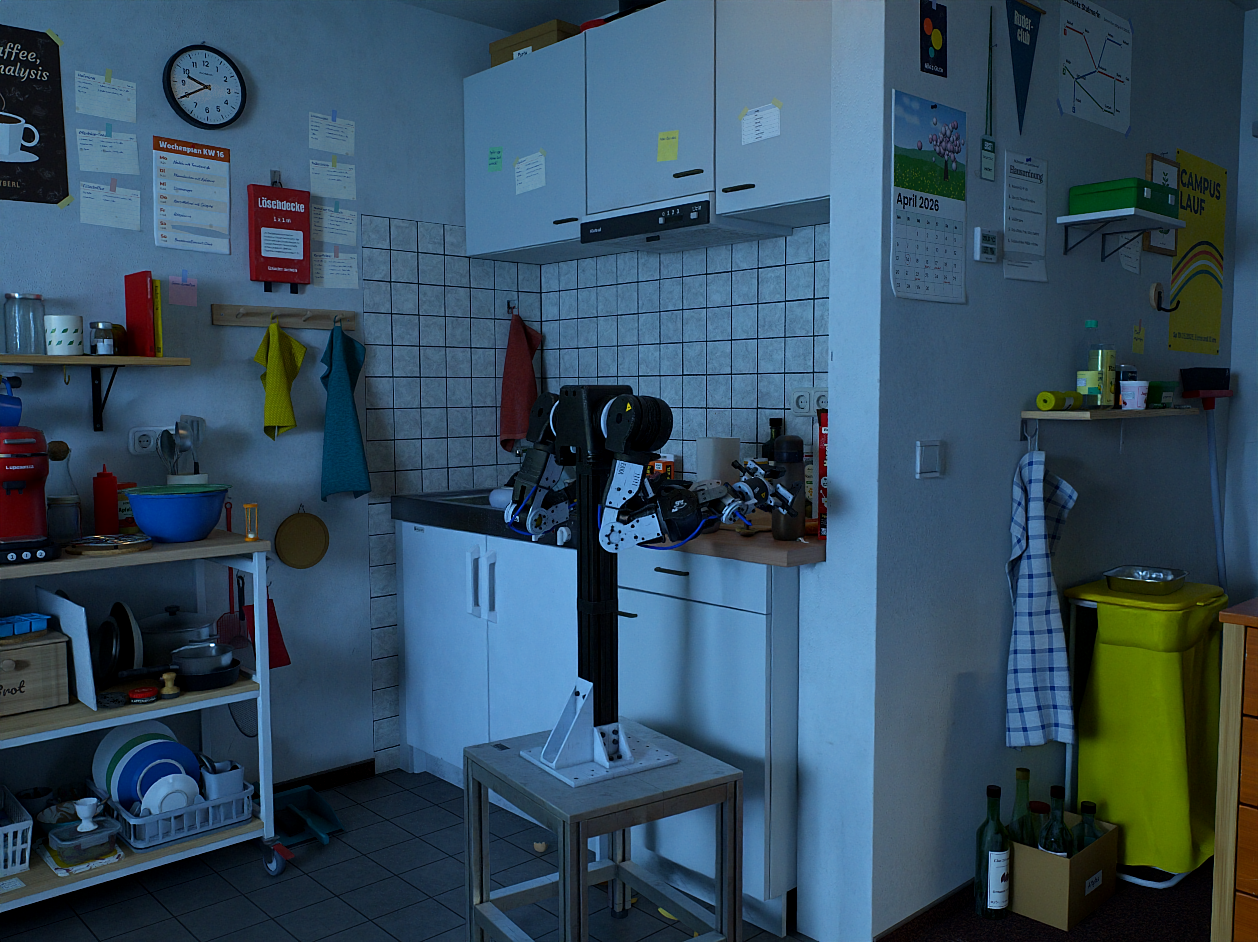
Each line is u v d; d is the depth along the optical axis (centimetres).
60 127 271.8
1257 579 353.4
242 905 257.1
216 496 266.2
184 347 296.0
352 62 325.2
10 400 248.7
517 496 225.1
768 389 304.9
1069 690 253.1
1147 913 251.3
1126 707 266.7
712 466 286.1
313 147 318.1
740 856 214.4
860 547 225.0
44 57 268.6
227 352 304.2
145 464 290.7
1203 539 347.7
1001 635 260.1
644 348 341.5
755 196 263.3
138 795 262.4
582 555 216.5
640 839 265.0
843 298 224.6
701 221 273.3
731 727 240.2
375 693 342.7
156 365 271.3
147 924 248.1
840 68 221.9
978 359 245.5
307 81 315.8
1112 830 257.8
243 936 242.4
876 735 225.8
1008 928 244.6
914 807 237.6
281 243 309.1
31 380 270.7
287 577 320.2
